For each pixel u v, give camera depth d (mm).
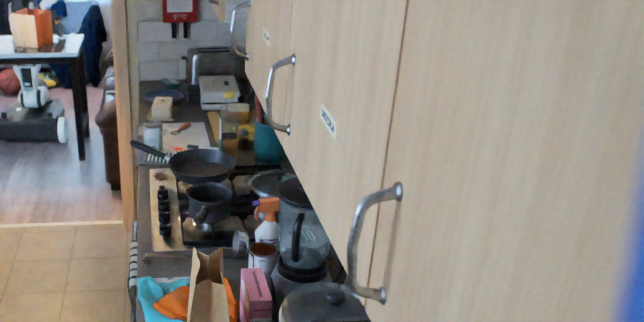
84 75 4921
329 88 898
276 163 2475
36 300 3217
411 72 617
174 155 2327
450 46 535
